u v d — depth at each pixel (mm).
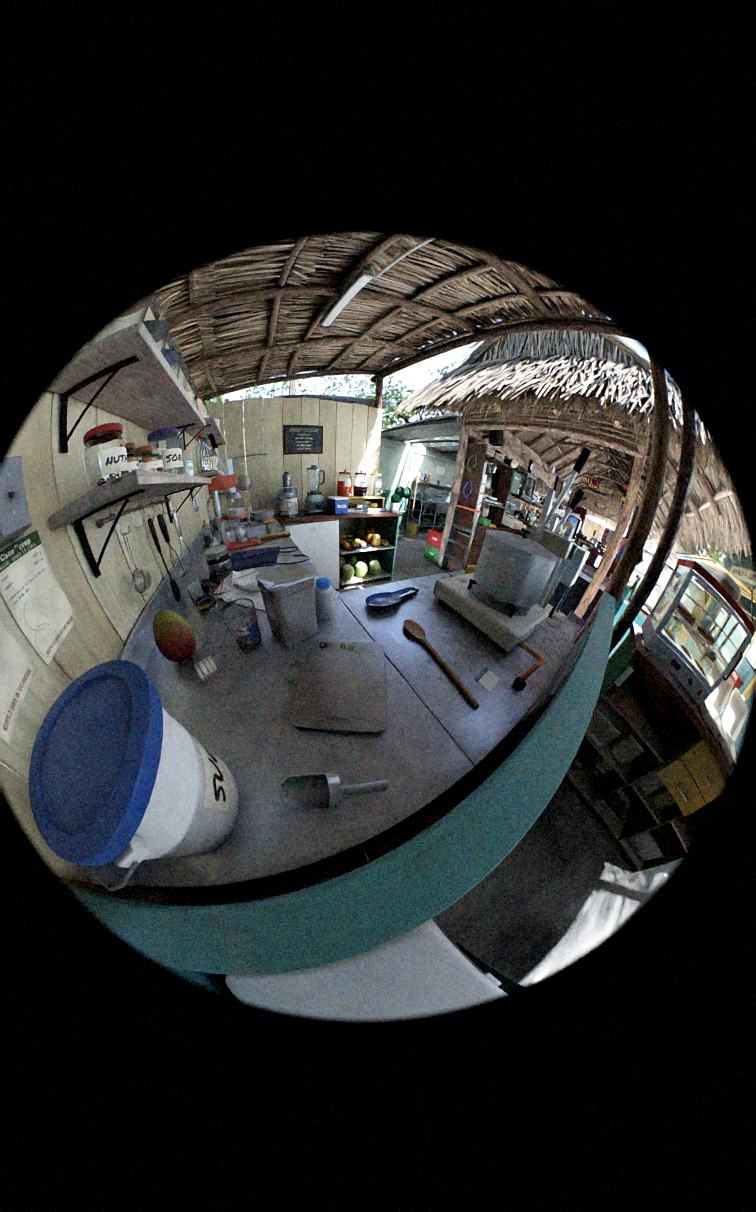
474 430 1899
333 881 100
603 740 585
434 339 743
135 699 114
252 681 398
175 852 88
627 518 811
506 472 2317
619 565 584
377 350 988
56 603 122
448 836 124
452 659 475
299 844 186
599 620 435
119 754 78
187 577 783
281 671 425
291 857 170
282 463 1769
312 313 385
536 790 143
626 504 768
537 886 341
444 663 449
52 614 113
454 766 283
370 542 2453
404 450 3952
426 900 78
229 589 653
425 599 685
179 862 115
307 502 1868
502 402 903
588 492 3872
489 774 325
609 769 577
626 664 494
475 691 403
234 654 451
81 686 103
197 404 591
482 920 284
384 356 1150
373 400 1674
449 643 519
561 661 471
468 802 150
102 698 106
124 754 80
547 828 599
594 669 277
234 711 339
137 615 404
